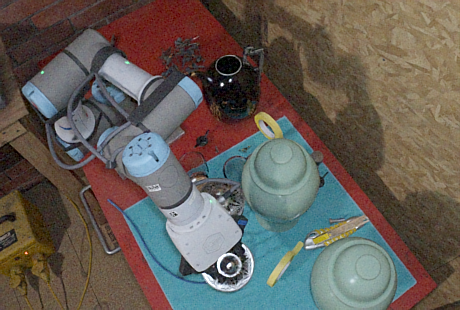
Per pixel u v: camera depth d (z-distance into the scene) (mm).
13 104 961
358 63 885
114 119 940
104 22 1356
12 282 1479
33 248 1514
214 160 1057
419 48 684
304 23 1002
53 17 1225
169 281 923
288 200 755
